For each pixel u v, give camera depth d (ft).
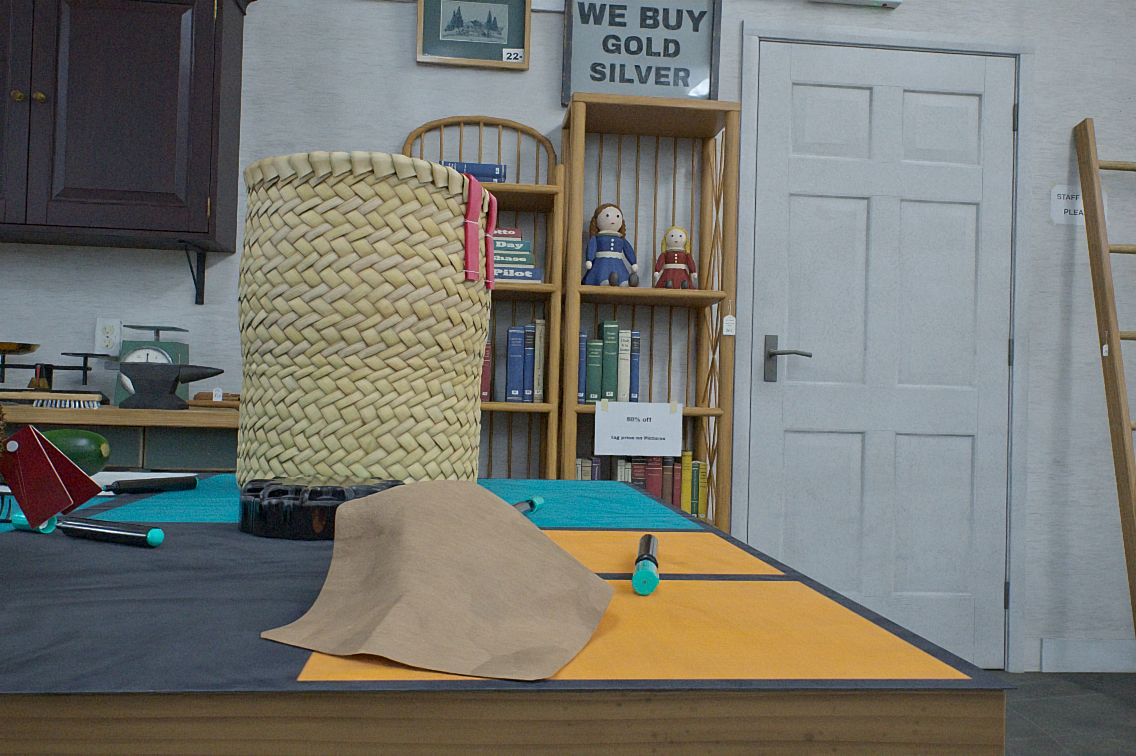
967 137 10.337
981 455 10.273
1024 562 10.247
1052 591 10.323
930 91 10.305
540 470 9.668
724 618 1.404
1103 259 9.895
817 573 10.069
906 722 1.093
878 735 1.089
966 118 10.339
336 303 2.627
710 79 9.917
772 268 10.064
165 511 2.432
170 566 1.691
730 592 1.597
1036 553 10.311
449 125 9.723
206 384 9.420
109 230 8.594
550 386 8.801
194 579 1.582
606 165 9.888
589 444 9.816
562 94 9.745
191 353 9.411
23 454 1.526
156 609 1.363
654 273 9.500
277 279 2.666
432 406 2.761
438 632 1.162
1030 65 10.358
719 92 10.031
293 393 2.674
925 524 10.205
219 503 2.630
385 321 2.653
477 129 9.752
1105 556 10.395
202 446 7.838
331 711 1.025
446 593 1.216
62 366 8.787
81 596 1.435
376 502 1.362
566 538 2.155
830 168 10.153
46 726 0.994
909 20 10.269
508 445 9.670
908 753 1.093
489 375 8.875
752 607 1.485
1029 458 10.323
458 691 1.041
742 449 9.942
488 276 2.915
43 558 1.737
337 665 1.109
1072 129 10.446
